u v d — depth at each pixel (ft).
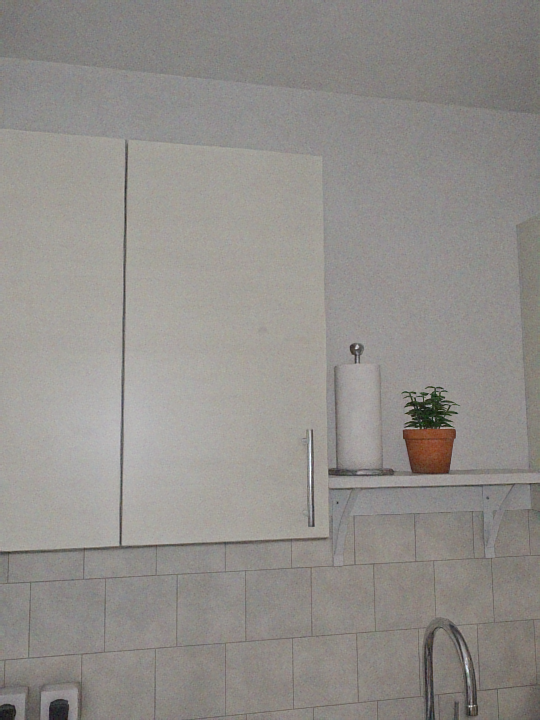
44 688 4.563
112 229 4.022
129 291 4.002
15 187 3.926
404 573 5.289
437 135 5.818
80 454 3.837
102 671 4.728
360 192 5.598
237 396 4.073
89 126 5.164
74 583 4.753
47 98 5.118
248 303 4.153
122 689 4.743
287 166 4.312
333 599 5.143
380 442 4.893
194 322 4.067
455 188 5.798
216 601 4.952
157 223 4.086
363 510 5.294
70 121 5.137
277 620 5.033
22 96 5.079
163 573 4.892
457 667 5.297
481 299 5.731
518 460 5.636
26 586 4.683
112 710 4.713
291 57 5.123
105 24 4.694
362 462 4.800
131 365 3.956
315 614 5.100
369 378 4.881
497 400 5.657
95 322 3.939
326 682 5.060
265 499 4.039
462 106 5.905
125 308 3.990
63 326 3.897
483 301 5.733
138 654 4.792
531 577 5.521
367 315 5.488
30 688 4.616
